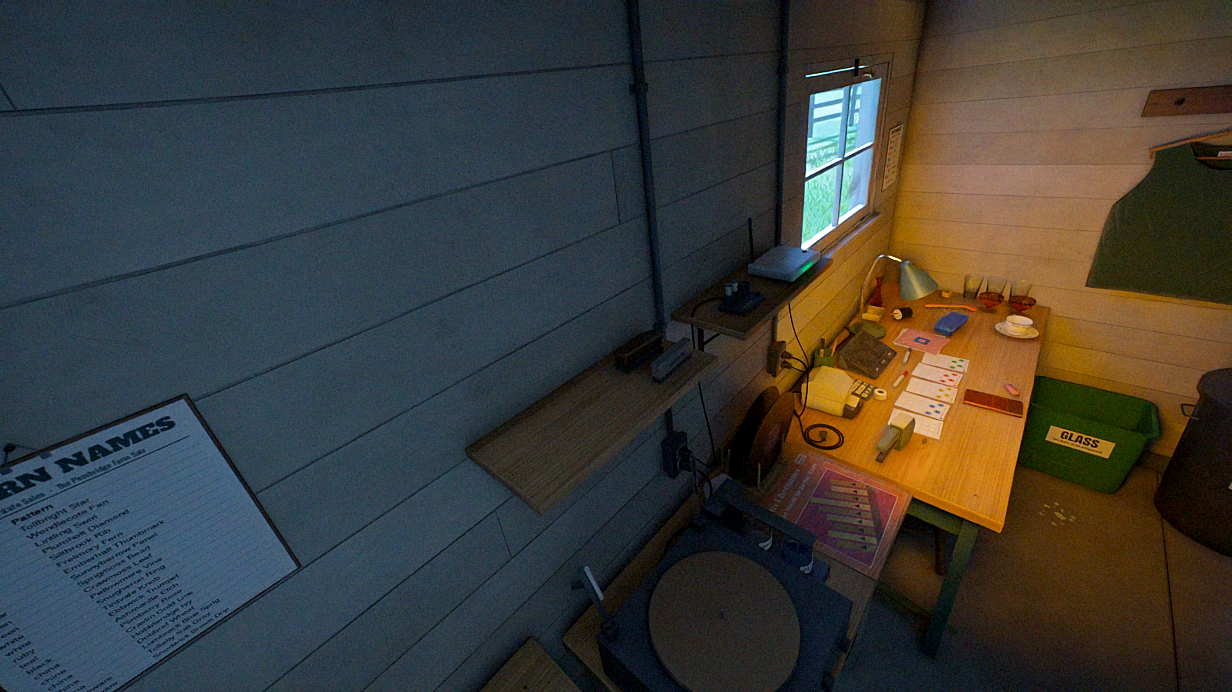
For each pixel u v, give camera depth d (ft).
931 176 7.504
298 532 1.958
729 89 3.536
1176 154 5.576
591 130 2.632
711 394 4.472
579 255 2.786
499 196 2.299
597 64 2.554
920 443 4.908
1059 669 5.039
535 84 2.300
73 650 1.531
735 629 2.853
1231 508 5.663
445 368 2.297
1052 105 6.266
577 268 2.798
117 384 1.460
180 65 1.402
